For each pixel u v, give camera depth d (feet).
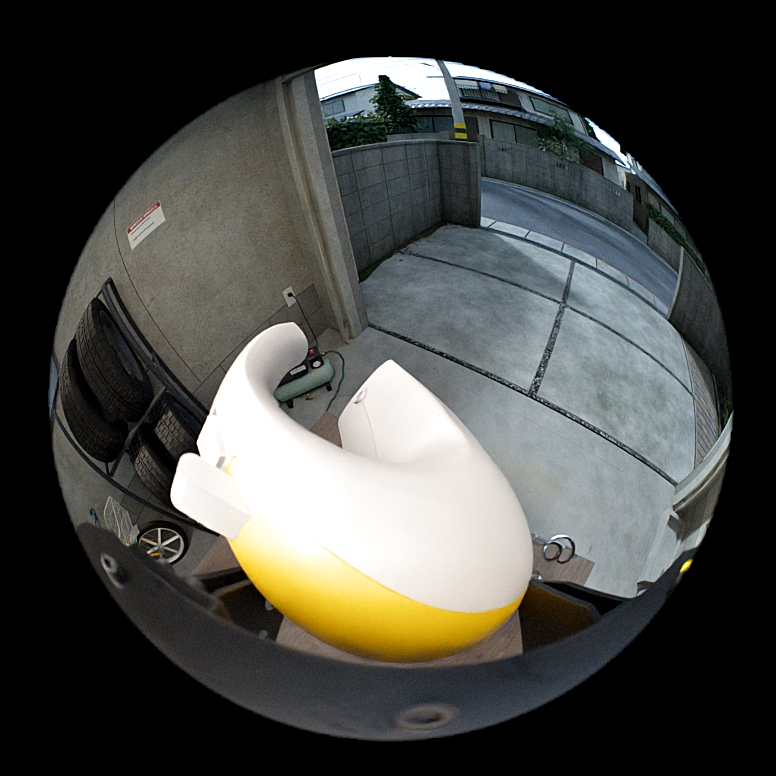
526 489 3.883
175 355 3.558
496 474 0.321
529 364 5.251
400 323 6.331
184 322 3.469
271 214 3.785
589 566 1.294
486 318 6.149
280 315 5.194
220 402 0.240
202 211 2.659
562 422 4.426
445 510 0.205
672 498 2.825
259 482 0.172
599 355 5.175
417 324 6.248
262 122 2.065
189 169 1.798
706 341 3.671
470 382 5.168
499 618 0.173
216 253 3.363
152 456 2.556
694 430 3.354
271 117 2.003
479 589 0.168
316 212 3.748
